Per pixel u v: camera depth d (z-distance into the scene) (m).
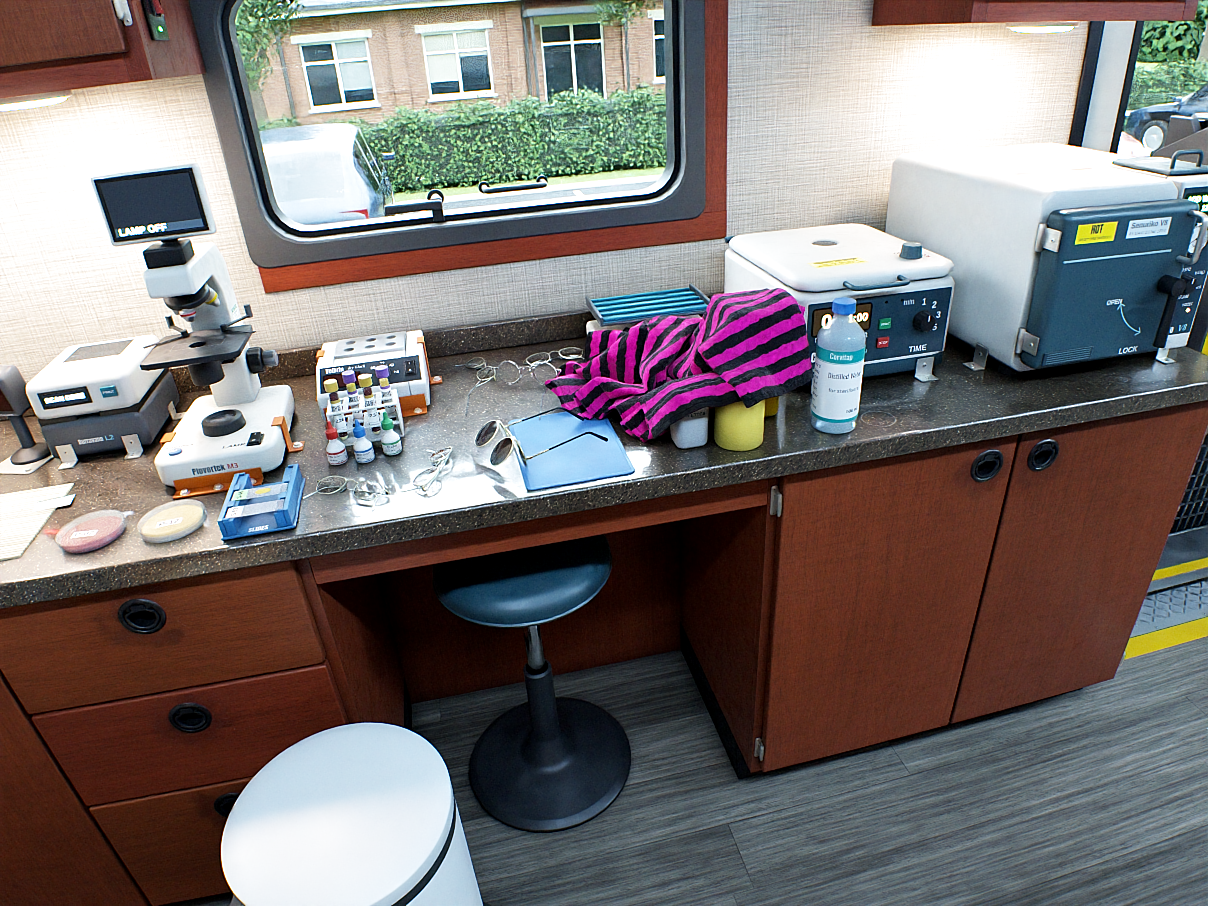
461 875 1.031
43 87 0.964
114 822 1.234
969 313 1.382
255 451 1.146
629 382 1.351
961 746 1.707
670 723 1.826
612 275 1.592
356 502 1.090
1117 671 1.864
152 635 1.082
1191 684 1.805
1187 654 1.892
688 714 1.847
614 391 1.259
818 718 1.506
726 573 1.527
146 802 1.228
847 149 1.575
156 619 1.068
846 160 1.586
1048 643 1.568
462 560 1.412
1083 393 1.259
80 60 0.960
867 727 1.557
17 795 1.164
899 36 1.487
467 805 1.656
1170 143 1.617
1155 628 1.974
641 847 1.545
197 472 1.139
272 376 1.511
